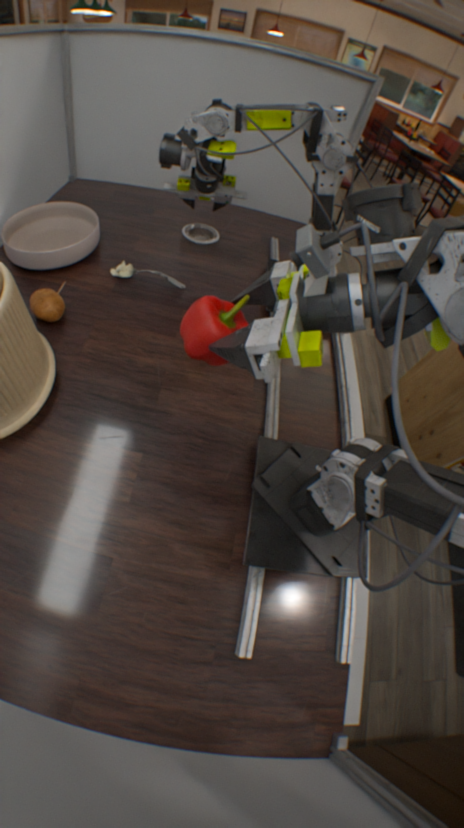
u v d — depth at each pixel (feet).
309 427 2.029
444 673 2.921
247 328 1.021
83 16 16.125
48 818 0.464
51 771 0.654
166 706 1.082
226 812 0.594
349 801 0.629
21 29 1.798
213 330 1.159
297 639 1.292
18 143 2.511
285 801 0.650
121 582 1.417
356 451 1.227
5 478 1.646
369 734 2.538
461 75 13.676
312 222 2.258
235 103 2.736
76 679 1.116
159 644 1.256
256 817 0.574
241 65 2.413
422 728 2.506
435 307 0.673
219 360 1.254
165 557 1.511
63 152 3.348
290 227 3.536
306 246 0.808
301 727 1.026
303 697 1.115
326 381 2.263
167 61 2.508
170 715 1.057
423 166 13.648
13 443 1.770
